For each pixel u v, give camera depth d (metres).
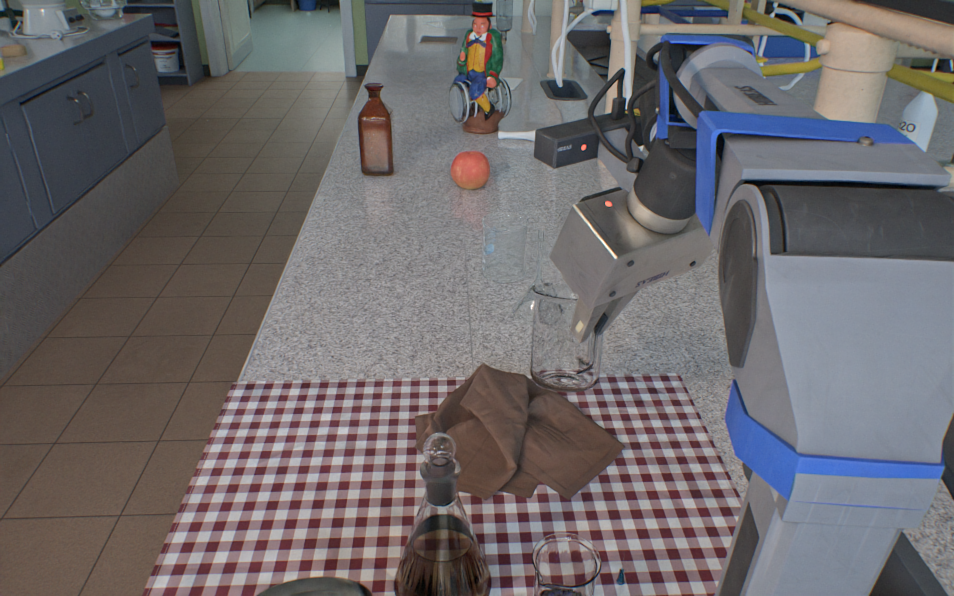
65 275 2.878
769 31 1.570
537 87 2.380
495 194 1.527
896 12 0.613
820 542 0.280
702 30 1.563
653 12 2.271
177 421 2.269
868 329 0.257
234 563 0.681
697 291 1.161
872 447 0.260
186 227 3.574
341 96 5.898
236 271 3.166
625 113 0.661
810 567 0.289
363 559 0.686
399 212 1.435
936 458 0.260
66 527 1.889
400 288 1.160
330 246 1.294
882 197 0.272
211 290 3.013
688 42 0.476
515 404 0.846
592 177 1.625
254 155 4.557
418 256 1.262
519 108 2.144
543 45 3.048
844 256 0.260
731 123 0.319
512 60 2.764
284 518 0.730
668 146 0.557
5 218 2.492
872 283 0.255
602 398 0.909
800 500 0.268
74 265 2.949
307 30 8.698
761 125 0.319
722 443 0.839
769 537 0.290
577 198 1.512
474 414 0.863
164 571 0.672
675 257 0.636
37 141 2.694
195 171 4.287
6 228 2.497
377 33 5.633
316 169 4.339
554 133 0.617
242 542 0.703
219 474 0.784
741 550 0.321
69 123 2.925
